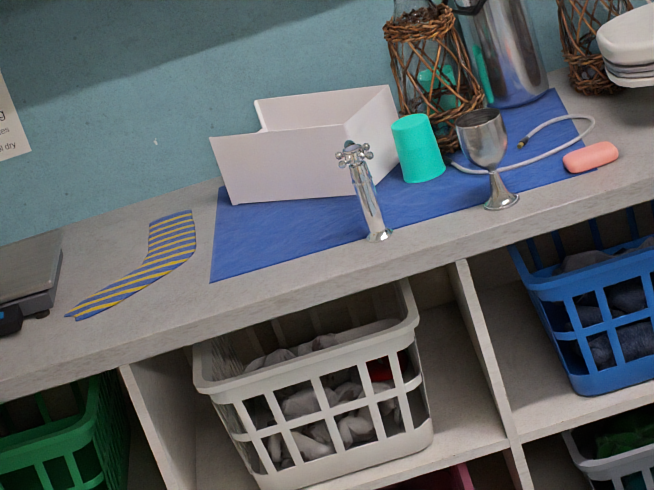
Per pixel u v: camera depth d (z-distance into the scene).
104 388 2.955
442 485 3.301
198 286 2.679
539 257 3.147
